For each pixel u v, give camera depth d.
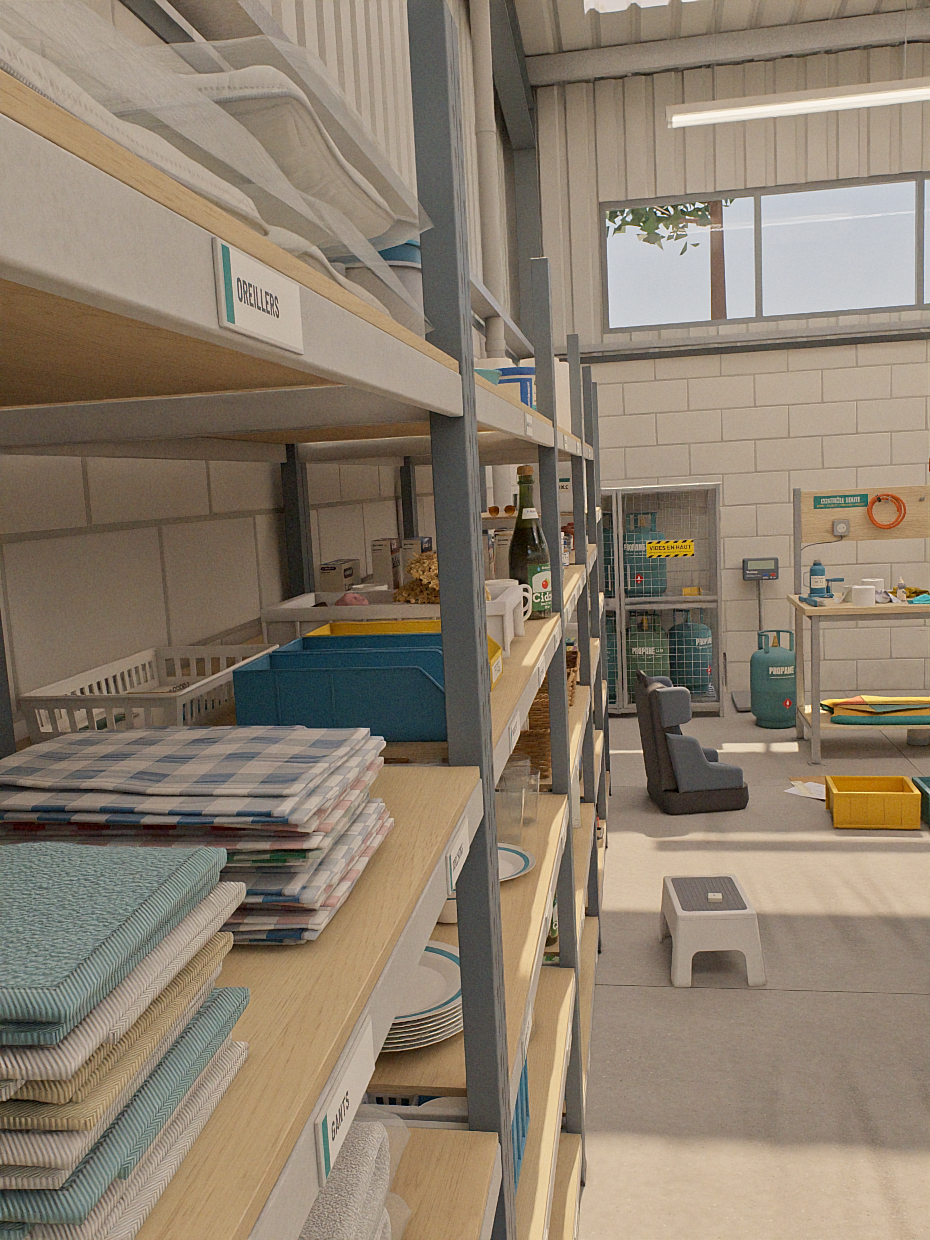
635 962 3.506
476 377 1.124
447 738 1.066
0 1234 0.385
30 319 0.589
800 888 4.044
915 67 6.896
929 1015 3.074
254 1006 0.590
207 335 0.418
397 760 2.476
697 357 7.331
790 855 4.392
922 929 3.637
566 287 7.480
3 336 0.643
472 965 1.096
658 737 4.951
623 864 4.391
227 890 0.516
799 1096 2.714
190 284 0.390
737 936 3.302
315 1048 0.542
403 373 0.753
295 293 0.504
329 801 0.675
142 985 0.424
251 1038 0.556
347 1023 0.572
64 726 1.333
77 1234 0.391
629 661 7.055
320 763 0.720
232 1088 0.510
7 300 0.531
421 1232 0.973
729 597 7.527
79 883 0.479
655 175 7.265
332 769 0.727
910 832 4.586
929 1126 2.564
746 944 3.301
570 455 3.390
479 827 1.073
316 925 0.656
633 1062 2.912
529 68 6.936
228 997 0.526
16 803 0.672
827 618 5.575
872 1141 2.519
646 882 4.185
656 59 6.799
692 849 4.522
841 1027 3.034
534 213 7.371
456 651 1.051
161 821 0.642
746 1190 2.372
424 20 0.972
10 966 0.401
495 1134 1.113
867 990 3.238
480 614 1.075
